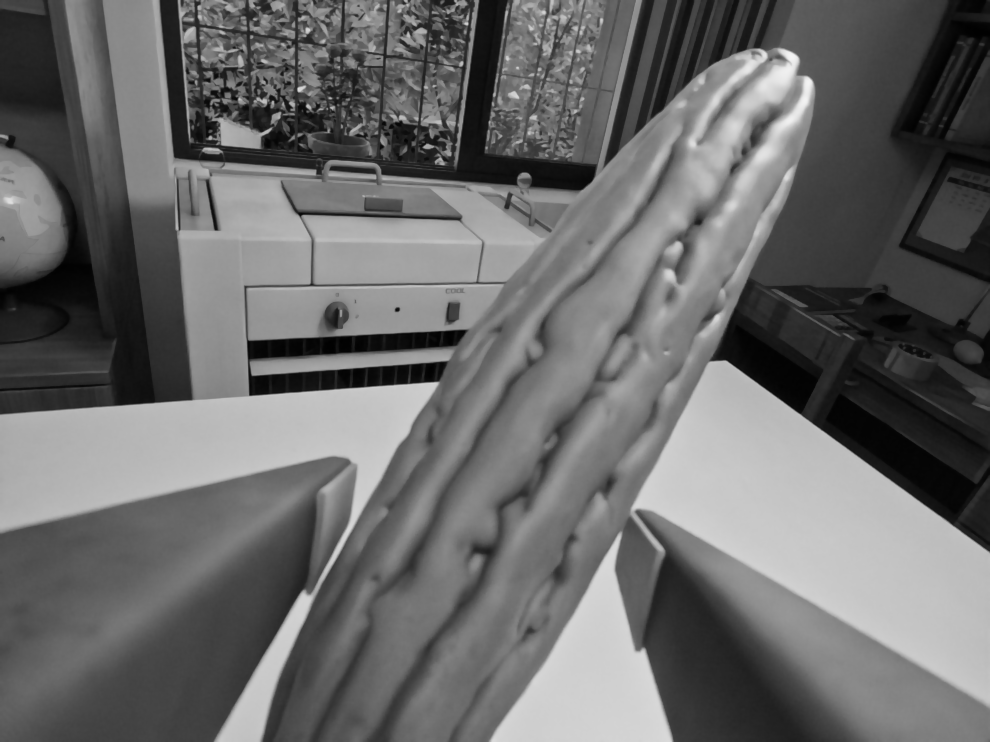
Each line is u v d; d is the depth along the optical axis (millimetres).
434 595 73
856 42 1484
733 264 101
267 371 868
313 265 811
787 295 1698
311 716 73
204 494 68
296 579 76
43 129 983
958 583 582
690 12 1317
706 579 70
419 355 982
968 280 1711
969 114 1511
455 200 1078
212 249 745
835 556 586
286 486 77
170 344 1247
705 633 63
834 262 1872
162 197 1103
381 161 1401
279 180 1023
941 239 1757
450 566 74
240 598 57
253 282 788
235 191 909
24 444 537
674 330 90
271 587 66
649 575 81
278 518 68
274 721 78
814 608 65
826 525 626
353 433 628
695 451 706
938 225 1763
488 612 73
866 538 618
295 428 620
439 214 957
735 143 110
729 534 589
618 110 1359
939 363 1465
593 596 494
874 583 563
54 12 699
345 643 74
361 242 821
